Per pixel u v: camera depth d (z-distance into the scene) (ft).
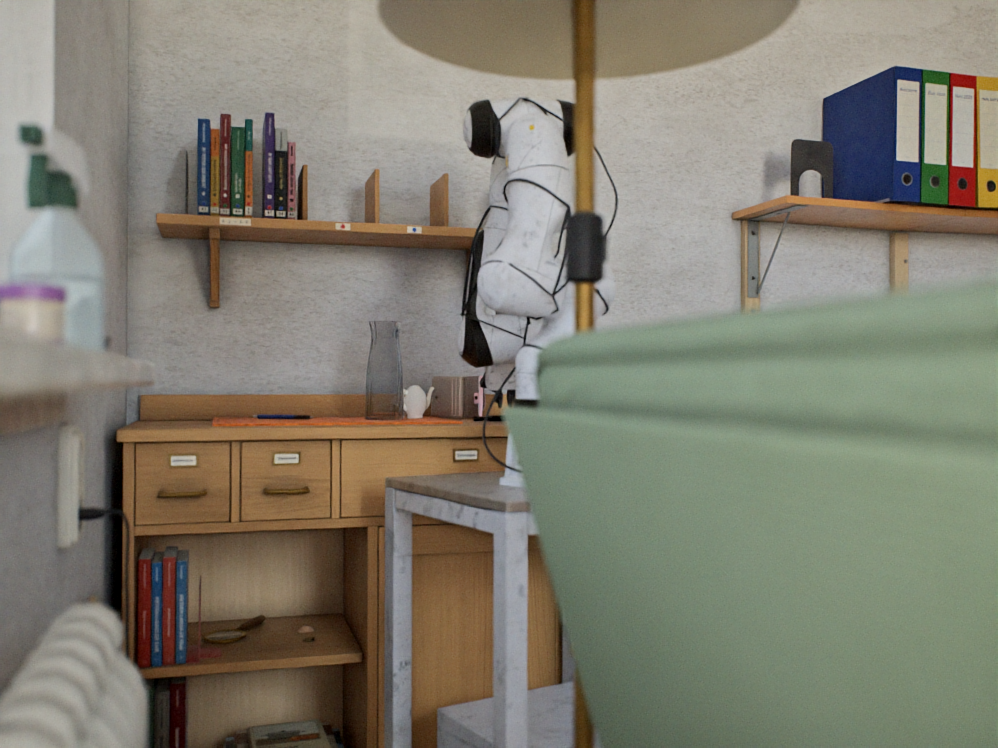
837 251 8.492
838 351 1.253
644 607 1.878
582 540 2.125
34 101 3.766
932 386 1.057
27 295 2.272
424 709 6.108
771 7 3.203
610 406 1.916
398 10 3.258
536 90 7.742
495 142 5.693
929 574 1.023
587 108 3.061
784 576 1.319
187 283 6.992
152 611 5.806
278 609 7.053
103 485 5.522
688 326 1.673
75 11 4.366
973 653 0.993
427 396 6.954
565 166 5.456
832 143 8.289
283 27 7.200
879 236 8.613
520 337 6.042
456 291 7.542
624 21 3.664
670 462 1.562
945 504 0.966
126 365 2.755
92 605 2.676
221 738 6.934
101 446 5.418
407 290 7.435
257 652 6.111
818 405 1.253
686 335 1.639
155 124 6.944
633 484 1.742
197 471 5.729
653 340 1.760
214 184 6.456
